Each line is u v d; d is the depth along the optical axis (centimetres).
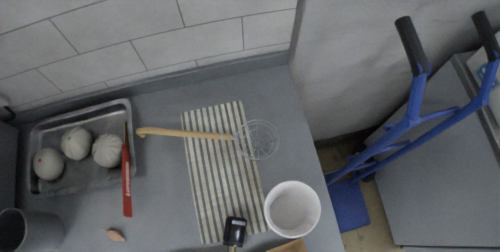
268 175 54.2
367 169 119.0
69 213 50.1
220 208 51.2
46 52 41.2
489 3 57.4
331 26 56.3
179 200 52.0
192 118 58.0
